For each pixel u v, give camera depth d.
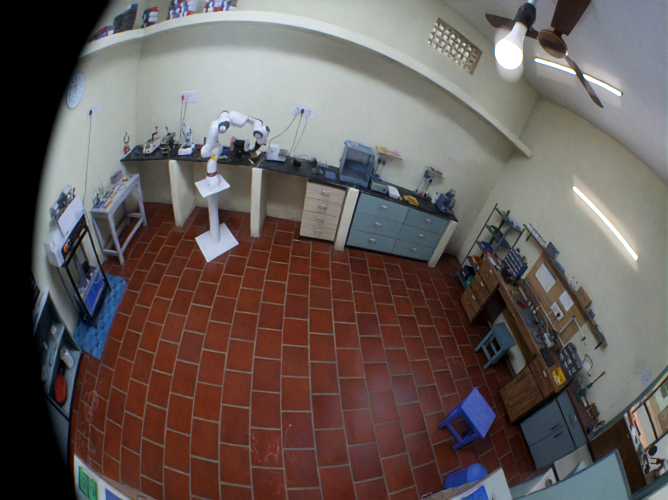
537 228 2.737
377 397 1.914
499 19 0.935
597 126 1.728
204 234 1.980
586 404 1.653
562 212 2.366
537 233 2.603
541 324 2.398
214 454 0.948
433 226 3.198
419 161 2.938
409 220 3.018
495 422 2.228
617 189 1.615
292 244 2.624
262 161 2.032
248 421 1.255
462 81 2.310
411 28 1.775
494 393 2.515
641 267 1.363
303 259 2.557
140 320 1.009
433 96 2.387
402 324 2.621
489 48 2.032
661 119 0.546
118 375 0.606
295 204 2.787
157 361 0.988
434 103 2.450
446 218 3.153
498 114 2.694
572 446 1.547
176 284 1.463
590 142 1.887
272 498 1.001
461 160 3.079
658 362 1.048
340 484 1.297
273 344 1.756
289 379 1.643
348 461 1.442
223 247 2.040
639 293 1.376
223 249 2.025
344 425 1.622
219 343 1.468
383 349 2.284
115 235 0.840
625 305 1.532
